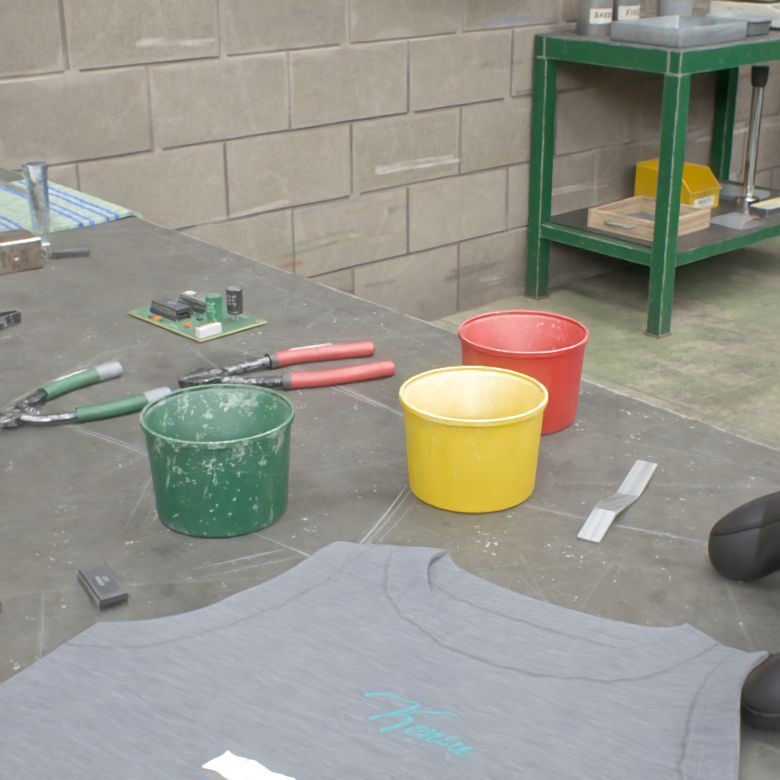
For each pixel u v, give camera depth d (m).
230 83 3.105
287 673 0.572
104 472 0.778
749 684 0.528
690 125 4.343
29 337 1.008
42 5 2.744
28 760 0.514
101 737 0.528
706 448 0.809
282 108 3.225
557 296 4.013
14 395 0.894
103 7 2.835
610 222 3.789
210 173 3.139
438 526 0.712
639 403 0.879
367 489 0.755
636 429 0.837
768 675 0.523
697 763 0.510
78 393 0.898
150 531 0.707
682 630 0.604
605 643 0.598
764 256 4.435
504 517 0.722
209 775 0.507
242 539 0.698
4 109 2.752
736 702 0.525
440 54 3.518
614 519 0.719
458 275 3.805
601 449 0.808
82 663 0.579
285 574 0.654
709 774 0.503
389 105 3.451
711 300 3.972
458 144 3.663
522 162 3.859
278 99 3.210
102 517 0.723
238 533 0.699
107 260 1.213
